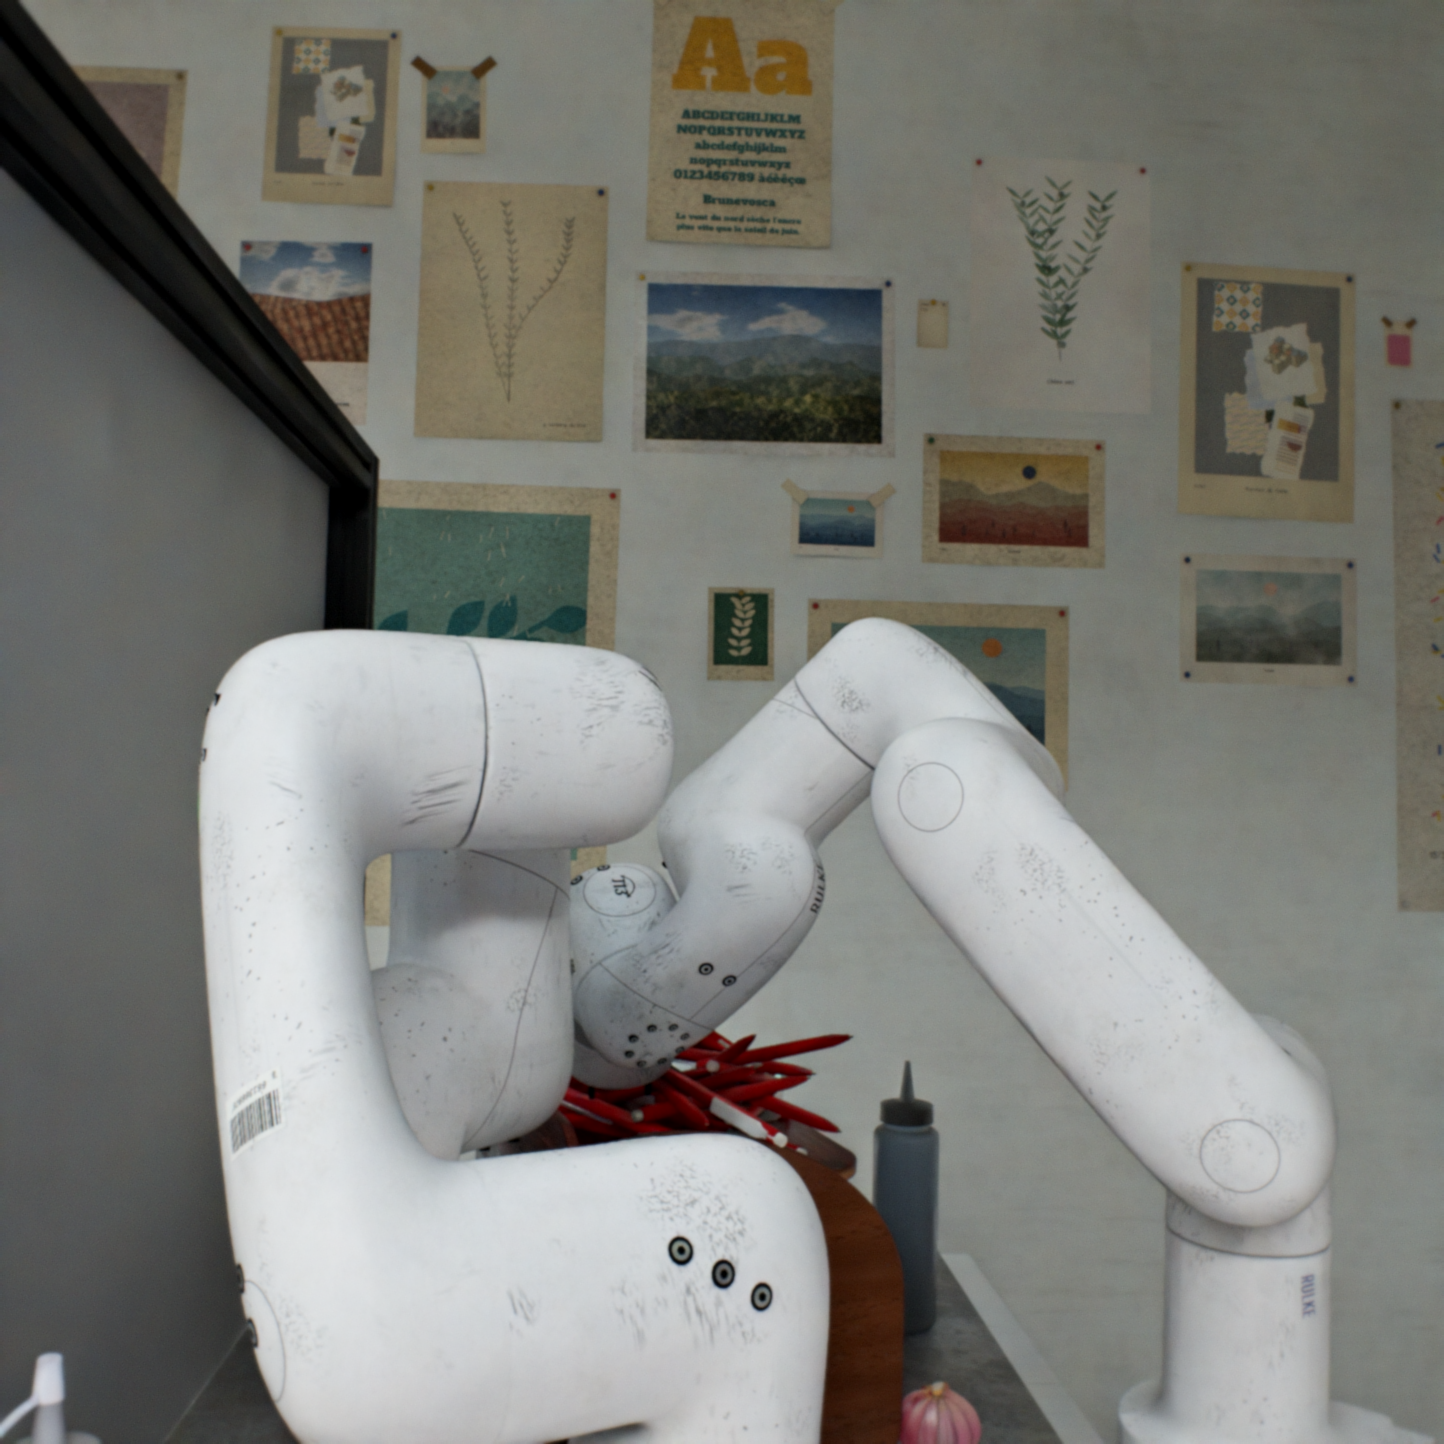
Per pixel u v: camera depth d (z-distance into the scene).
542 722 0.481
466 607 2.116
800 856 0.739
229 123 2.137
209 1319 0.965
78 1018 0.728
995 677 2.142
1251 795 2.152
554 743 0.482
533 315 2.140
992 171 2.182
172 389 0.853
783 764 0.746
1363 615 2.173
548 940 0.575
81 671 0.724
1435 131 2.216
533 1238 0.364
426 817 0.468
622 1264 0.370
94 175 0.624
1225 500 2.169
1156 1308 2.108
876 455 2.148
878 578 2.144
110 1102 0.775
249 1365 0.993
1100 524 2.160
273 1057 0.371
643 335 2.146
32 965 0.670
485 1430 0.350
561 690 0.490
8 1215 0.646
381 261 2.137
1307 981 2.142
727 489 2.141
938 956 2.120
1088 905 0.587
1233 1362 0.639
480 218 2.145
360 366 2.126
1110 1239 2.110
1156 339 2.180
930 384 2.162
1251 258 2.193
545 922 0.574
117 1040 0.785
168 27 2.141
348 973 0.390
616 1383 0.366
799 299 2.159
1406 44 2.221
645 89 2.166
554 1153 0.402
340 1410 0.337
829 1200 0.860
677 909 0.741
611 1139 0.934
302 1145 0.356
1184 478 2.168
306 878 0.399
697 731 2.122
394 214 2.141
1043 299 2.174
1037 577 2.154
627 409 2.141
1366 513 2.181
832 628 2.137
